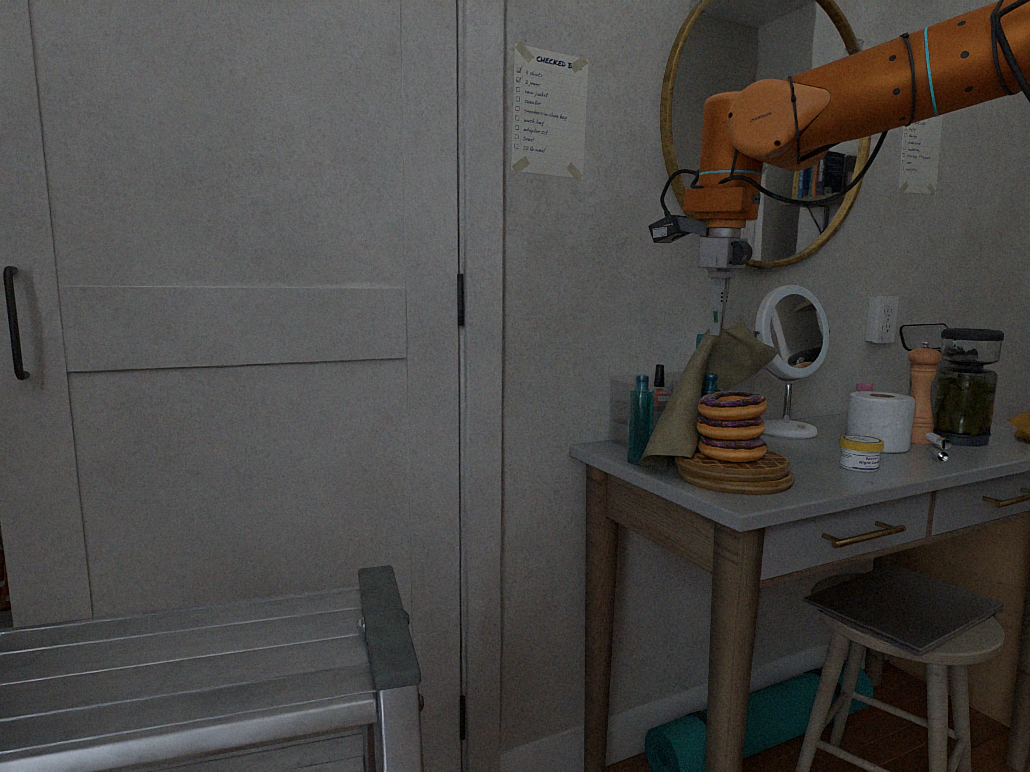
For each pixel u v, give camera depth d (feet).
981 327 6.146
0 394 2.895
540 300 4.022
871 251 5.302
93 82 2.891
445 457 3.900
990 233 5.986
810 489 3.301
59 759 1.390
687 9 4.177
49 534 3.058
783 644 5.555
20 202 2.825
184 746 1.455
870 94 2.647
